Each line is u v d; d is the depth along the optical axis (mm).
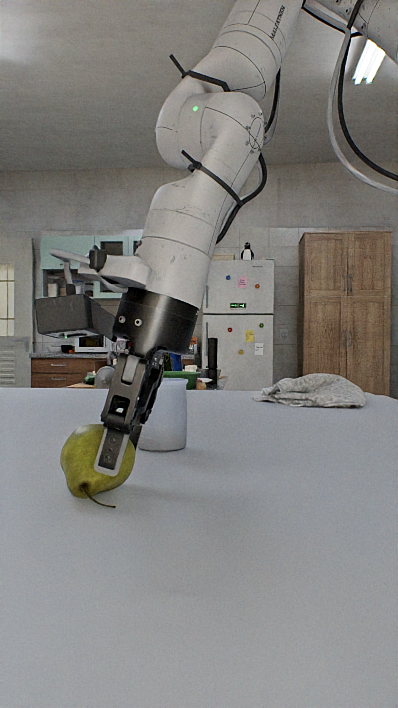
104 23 2939
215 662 222
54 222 5436
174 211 457
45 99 3865
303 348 4758
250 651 230
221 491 478
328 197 5165
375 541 359
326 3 584
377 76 3499
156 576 303
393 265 5114
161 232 458
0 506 430
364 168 5128
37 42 3130
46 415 964
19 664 220
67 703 196
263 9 493
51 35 3057
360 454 643
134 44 3143
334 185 5158
